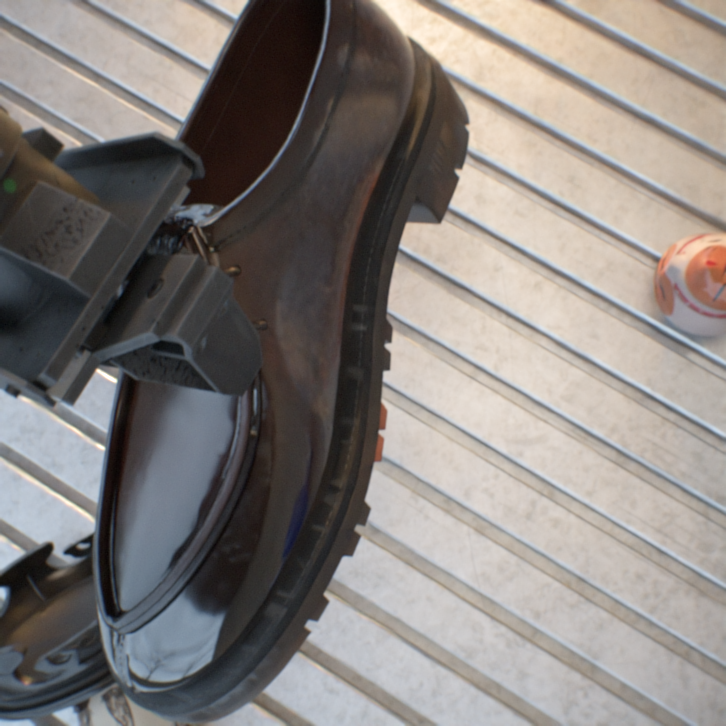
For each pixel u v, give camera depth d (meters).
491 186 0.595
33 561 0.548
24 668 0.487
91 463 0.579
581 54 0.605
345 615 0.558
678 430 0.566
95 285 0.283
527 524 0.561
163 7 0.624
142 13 0.624
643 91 0.600
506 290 0.584
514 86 0.604
